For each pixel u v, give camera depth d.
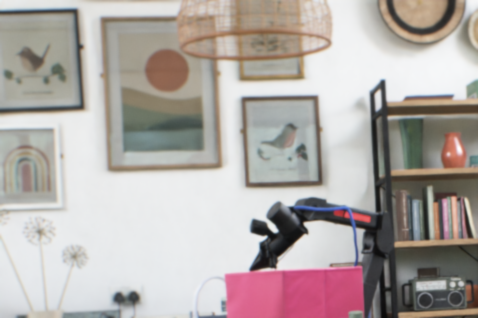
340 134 6.441
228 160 6.352
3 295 6.185
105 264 6.261
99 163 6.250
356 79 6.451
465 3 6.470
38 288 6.211
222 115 6.344
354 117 6.452
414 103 6.119
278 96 6.366
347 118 6.446
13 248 6.190
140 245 6.288
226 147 6.349
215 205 6.344
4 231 6.182
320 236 6.431
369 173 6.468
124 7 6.260
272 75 6.360
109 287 6.266
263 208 6.383
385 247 3.930
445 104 6.144
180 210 6.317
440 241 6.149
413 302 6.248
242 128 6.361
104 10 6.245
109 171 6.259
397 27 6.437
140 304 6.291
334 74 6.432
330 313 3.617
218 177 6.345
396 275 6.497
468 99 6.162
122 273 6.275
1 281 6.183
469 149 6.550
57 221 6.222
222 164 6.347
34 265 6.207
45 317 3.654
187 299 6.328
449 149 6.264
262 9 3.378
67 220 6.229
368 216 3.918
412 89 6.498
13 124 6.182
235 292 3.674
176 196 6.313
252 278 3.614
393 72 6.481
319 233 6.430
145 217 6.290
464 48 6.539
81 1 6.226
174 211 6.312
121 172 6.268
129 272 6.281
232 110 6.352
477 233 6.563
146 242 6.292
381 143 6.476
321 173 6.406
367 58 6.458
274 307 3.541
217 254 6.349
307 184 6.396
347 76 6.443
